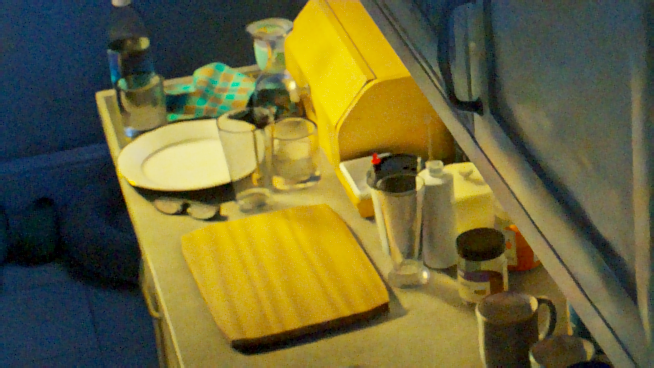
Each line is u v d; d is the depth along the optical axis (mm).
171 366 3395
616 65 1553
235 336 2558
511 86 1873
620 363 1658
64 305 4421
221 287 2678
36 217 4661
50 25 4709
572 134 1704
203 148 3114
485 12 1898
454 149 3032
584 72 1638
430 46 2148
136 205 2947
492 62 1922
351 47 3064
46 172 4832
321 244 2783
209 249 2780
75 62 4768
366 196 2862
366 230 2850
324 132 3054
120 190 4726
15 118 4767
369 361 2520
